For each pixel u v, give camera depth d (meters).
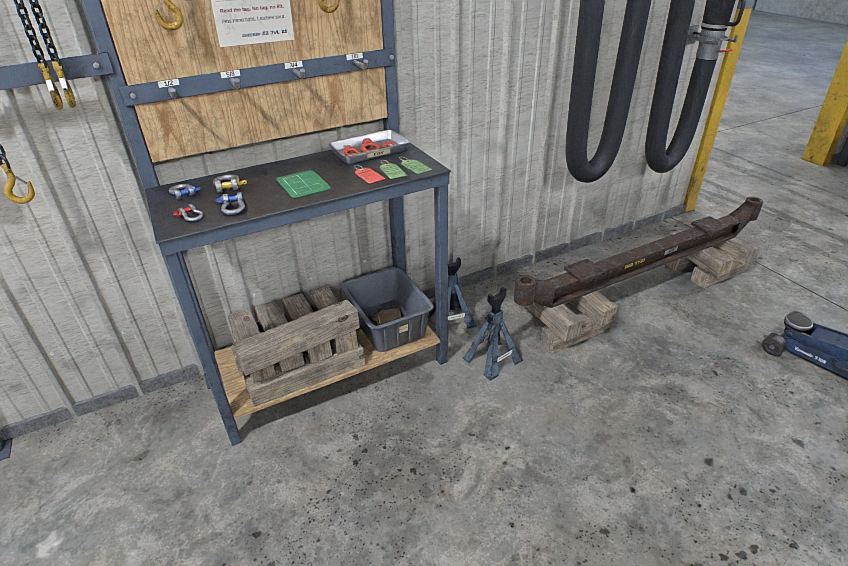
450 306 2.525
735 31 2.792
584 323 2.405
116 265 1.918
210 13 1.596
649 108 2.812
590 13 2.103
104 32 1.495
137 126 1.658
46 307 1.873
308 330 1.904
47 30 1.399
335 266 2.377
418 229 2.492
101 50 1.513
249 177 1.813
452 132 2.298
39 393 2.017
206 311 2.186
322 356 2.020
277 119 1.855
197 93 1.686
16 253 1.738
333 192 1.701
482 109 2.322
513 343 2.291
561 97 2.490
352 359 2.077
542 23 2.239
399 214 2.307
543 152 2.593
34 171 1.631
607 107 2.470
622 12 2.410
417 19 1.981
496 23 2.144
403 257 2.439
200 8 1.577
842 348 2.159
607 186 2.965
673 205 3.361
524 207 2.740
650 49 2.604
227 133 1.799
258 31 1.683
